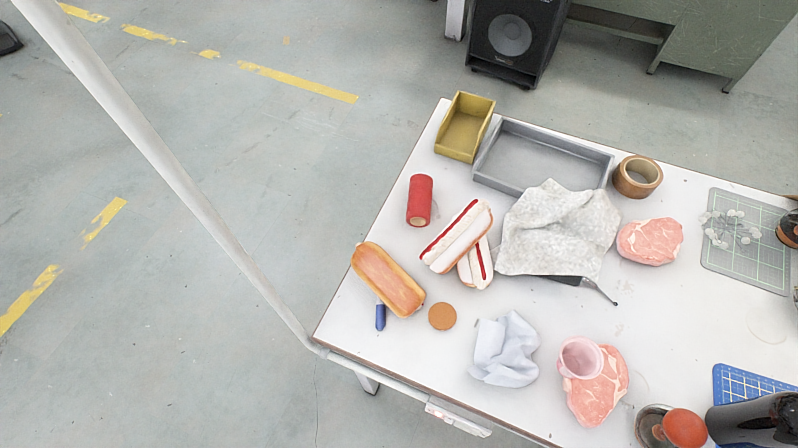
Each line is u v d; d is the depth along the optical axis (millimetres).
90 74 286
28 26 2562
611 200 1034
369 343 855
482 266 874
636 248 931
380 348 850
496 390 810
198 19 2614
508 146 1116
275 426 1463
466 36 2547
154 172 2017
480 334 827
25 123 2169
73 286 1722
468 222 872
